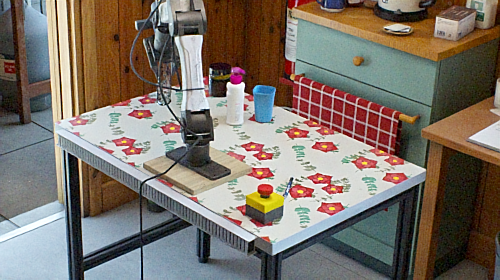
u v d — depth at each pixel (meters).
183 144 2.706
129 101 2.977
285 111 2.946
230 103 2.805
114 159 2.612
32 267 3.385
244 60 4.089
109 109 2.915
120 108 2.925
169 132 2.777
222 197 2.428
